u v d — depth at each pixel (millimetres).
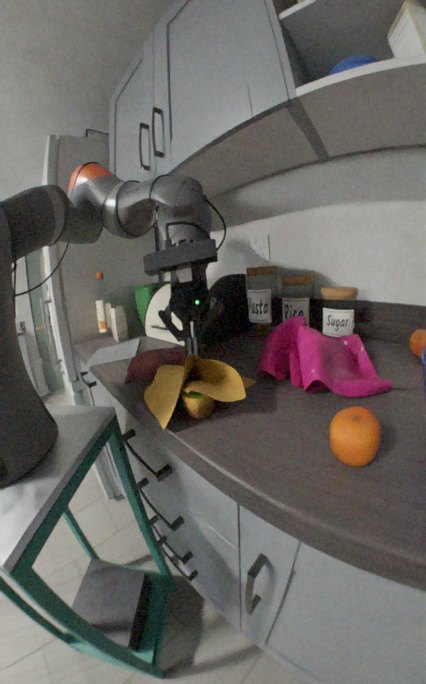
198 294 376
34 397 318
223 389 314
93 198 468
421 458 151
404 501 121
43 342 2524
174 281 370
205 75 404
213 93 407
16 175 1252
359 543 111
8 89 498
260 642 329
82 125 1106
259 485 190
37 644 280
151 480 482
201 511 321
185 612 555
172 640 446
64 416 419
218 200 848
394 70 148
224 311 681
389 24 148
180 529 434
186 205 376
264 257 751
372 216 467
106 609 399
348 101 257
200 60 397
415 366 334
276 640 286
